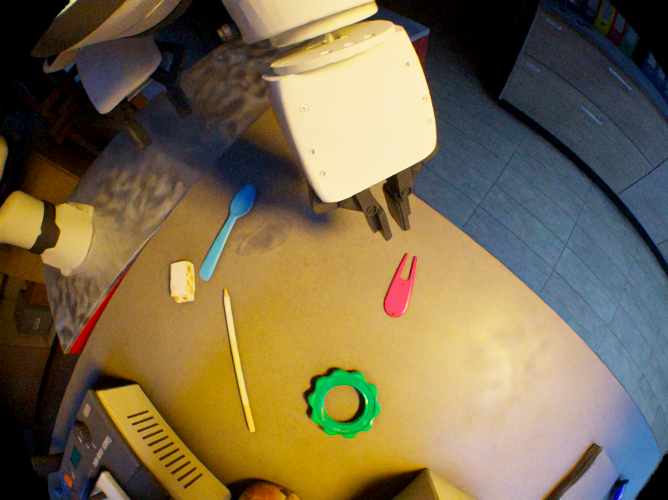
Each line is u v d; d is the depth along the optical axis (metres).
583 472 0.231
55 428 0.356
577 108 0.922
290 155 0.402
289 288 0.360
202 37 0.998
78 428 0.221
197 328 0.363
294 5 0.083
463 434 0.296
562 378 0.291
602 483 0.212
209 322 0.363
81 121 1.187
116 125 0.244
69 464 0.226
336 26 0.101
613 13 0.339
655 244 0.982
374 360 0.329
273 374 0.339
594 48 0.586
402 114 0.157
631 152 0.804
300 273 0.362
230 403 0.337
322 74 0.124
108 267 0.463
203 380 0.347
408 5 1.669
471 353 0.317
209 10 0.981
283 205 0.386
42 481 1.034
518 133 1.323
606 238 1.140
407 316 0.336
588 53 0.636
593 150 1.019
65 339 0.447
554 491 0.247
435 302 0.335
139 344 0.369
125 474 0.220
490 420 0.295
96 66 0.180
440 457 0.293
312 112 0.139
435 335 0.327
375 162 0.178
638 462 0.210
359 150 0.166
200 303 0.370
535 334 0.310
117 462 0.224
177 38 1.956
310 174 0.172
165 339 0.366
